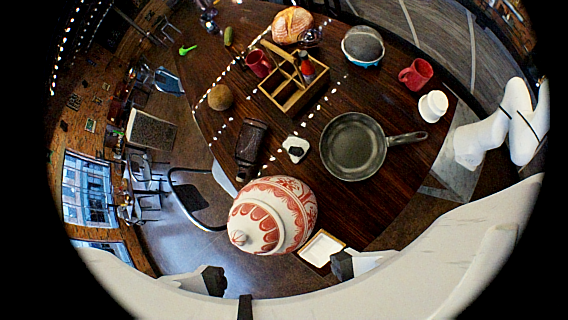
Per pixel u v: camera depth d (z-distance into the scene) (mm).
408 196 334
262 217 196
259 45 701
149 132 1529
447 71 962
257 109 577
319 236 335
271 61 638
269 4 839
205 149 1731
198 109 690
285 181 297
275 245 187
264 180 289
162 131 1765
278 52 361
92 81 2269
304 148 458
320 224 387
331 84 523
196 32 1084
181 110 2165
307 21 570
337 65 541
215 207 1441
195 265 1199
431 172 393
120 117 3378
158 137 1694
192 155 1775
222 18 987
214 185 1534
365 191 384
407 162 369
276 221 204
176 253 1332
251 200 227
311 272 948
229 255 1191
